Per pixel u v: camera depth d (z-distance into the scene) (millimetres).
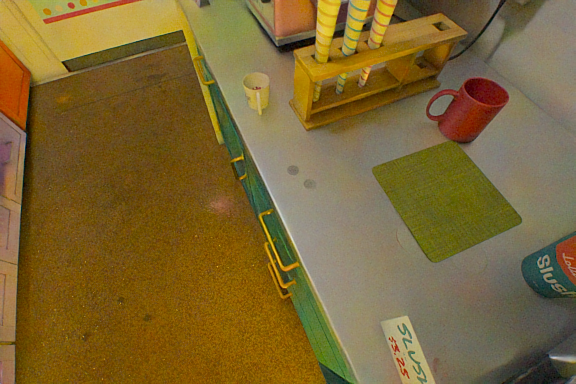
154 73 1866
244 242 1255
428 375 297
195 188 1401
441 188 476
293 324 1083
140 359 1022
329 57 460
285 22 615
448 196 468
